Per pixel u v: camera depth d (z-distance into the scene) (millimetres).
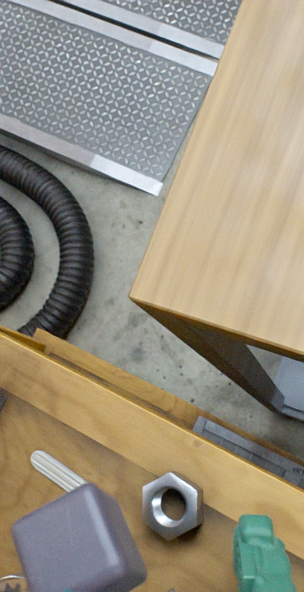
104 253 1459
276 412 1153
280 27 370
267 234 337
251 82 366
